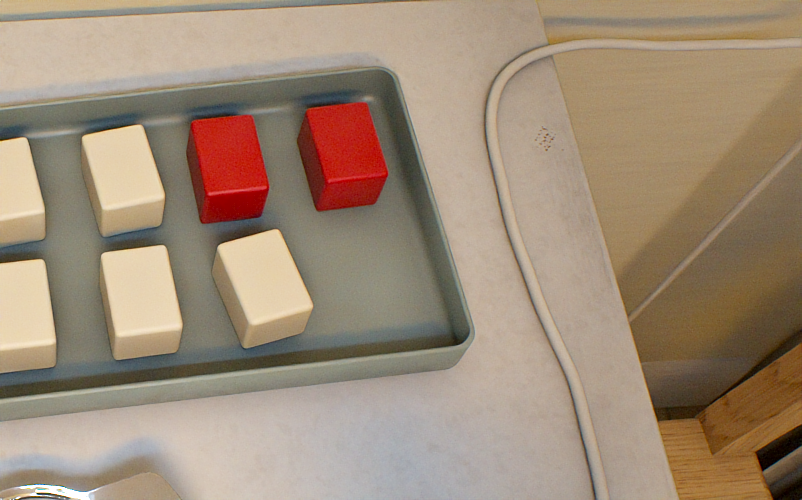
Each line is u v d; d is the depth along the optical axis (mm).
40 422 639
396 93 691
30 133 709
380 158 663
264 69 734
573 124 920
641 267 1134
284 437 633
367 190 670
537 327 658
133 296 629
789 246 1111
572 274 671
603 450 628
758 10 812
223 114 713
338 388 645
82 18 753
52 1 770
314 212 686
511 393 642
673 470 931
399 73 731
